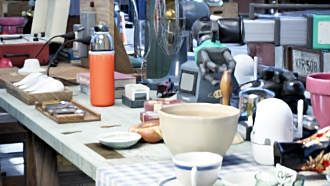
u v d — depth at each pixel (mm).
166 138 1599
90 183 3673
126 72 2833
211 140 1562
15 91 2464
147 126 1865
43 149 2370
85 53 3006
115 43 2803
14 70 2950
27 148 2450
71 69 2974
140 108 2278
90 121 2076
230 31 2222
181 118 1554
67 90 2402
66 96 2367
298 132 1621
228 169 1578
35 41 3298
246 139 1835
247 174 1301
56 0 3279
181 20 2605
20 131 4529
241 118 1959
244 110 1957
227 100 1818
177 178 1395
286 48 5192
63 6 3293
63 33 3309
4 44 3227
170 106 1679
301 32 2216
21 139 4524
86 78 2503
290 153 1464
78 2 5178
